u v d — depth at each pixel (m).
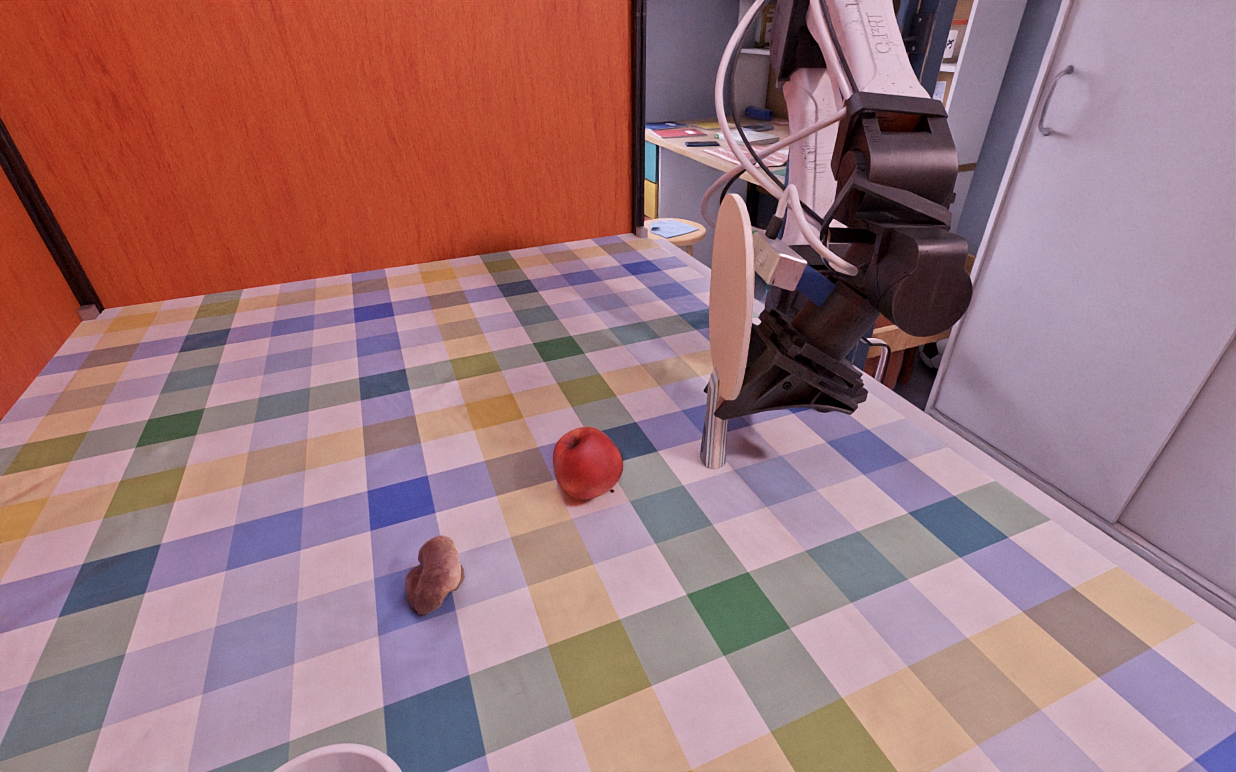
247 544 0.499
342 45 0.855
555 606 0.443
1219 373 1.310
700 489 0.550
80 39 0.749
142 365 0.759
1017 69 2.130
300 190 0.927
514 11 0.916
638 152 1.088
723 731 0.365
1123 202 1.385
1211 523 1.385
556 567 0.475
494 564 0.478
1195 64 1.214
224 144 0.861
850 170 0.456
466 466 0.582
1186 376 1.345
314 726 0.371
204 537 0.507
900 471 0.568
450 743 0.361
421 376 0.727
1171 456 1.430
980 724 0.367
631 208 1.161
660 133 2.874
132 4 0.751
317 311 0.891
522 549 0.491
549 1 0.927
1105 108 1.377
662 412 0.656
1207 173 1.234
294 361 0.763
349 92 0.887
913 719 0.370
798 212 0.450
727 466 0.577
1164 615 0.431
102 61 0.767
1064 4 1.399
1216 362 1.296
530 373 0.730
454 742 0.362
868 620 0.430
